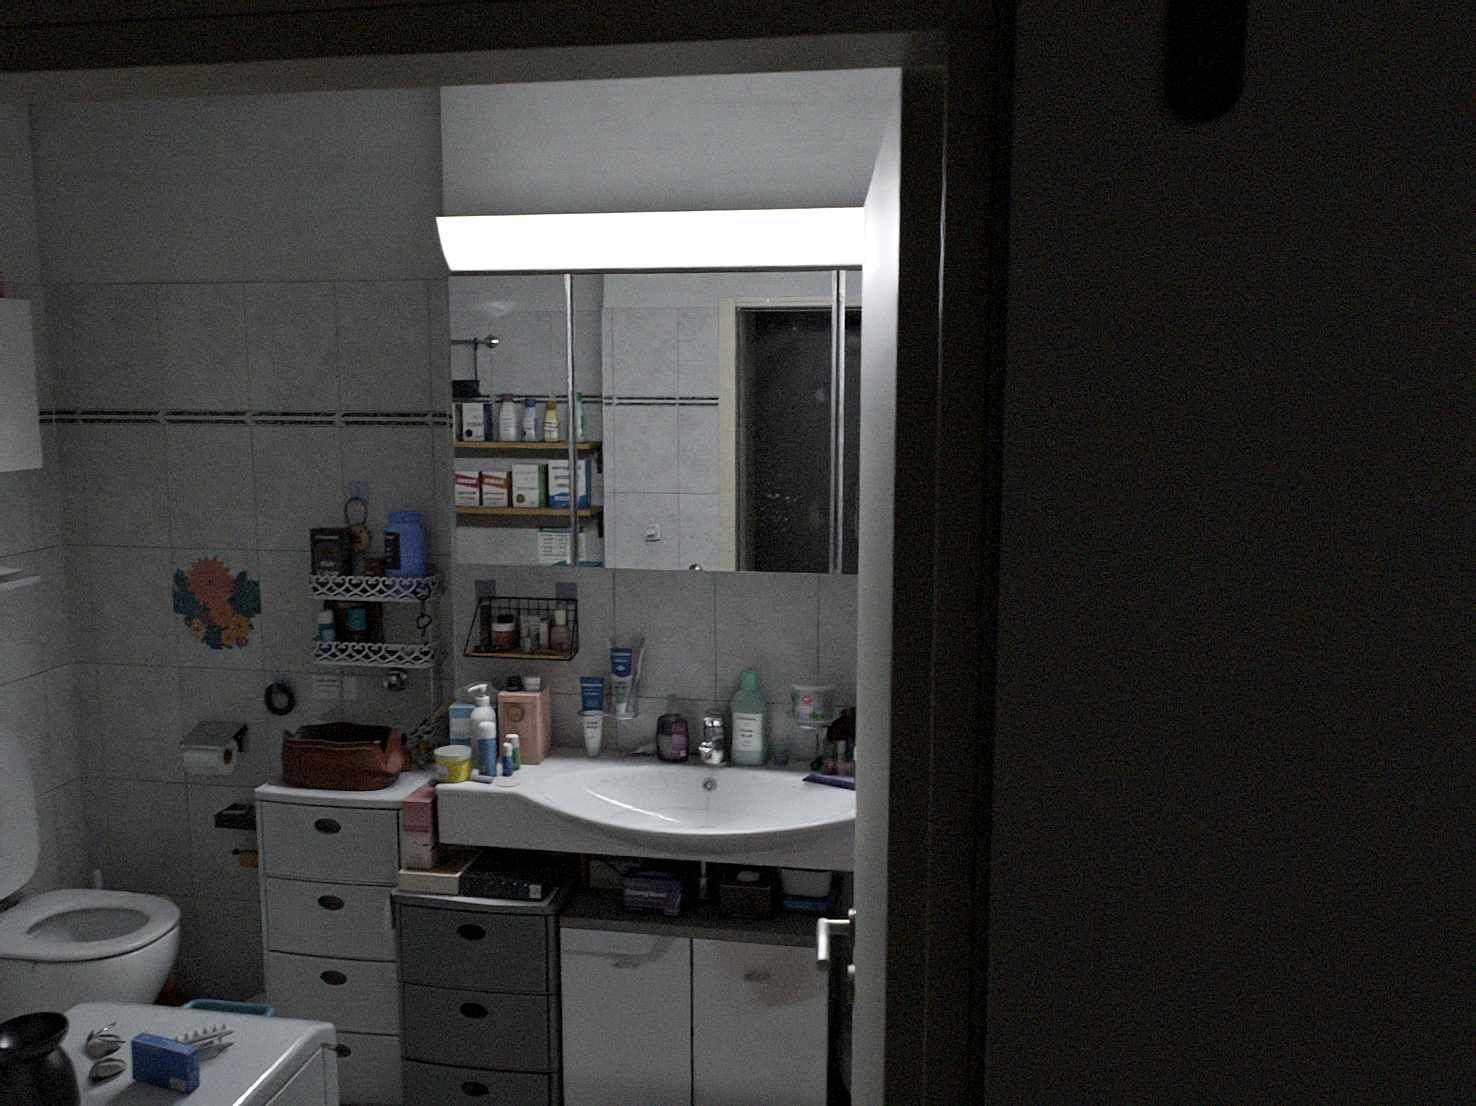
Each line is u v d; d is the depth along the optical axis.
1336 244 0.704
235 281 3.344
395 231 3.247
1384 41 0.686
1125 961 0.781
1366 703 0.735
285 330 3.329
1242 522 0.733
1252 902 0.762
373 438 3.327
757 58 0.841
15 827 3.300
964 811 0.833
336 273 3.291
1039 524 0.754
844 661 3.094
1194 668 0.749
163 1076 1.724
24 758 3.334
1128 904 0.776
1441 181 0.690
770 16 0.785
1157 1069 0.787
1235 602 0.740
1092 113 0.717
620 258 2.868
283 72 0.880
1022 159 0.727
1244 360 0.721
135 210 3.367
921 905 1.000
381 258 3.264
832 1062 3.023
